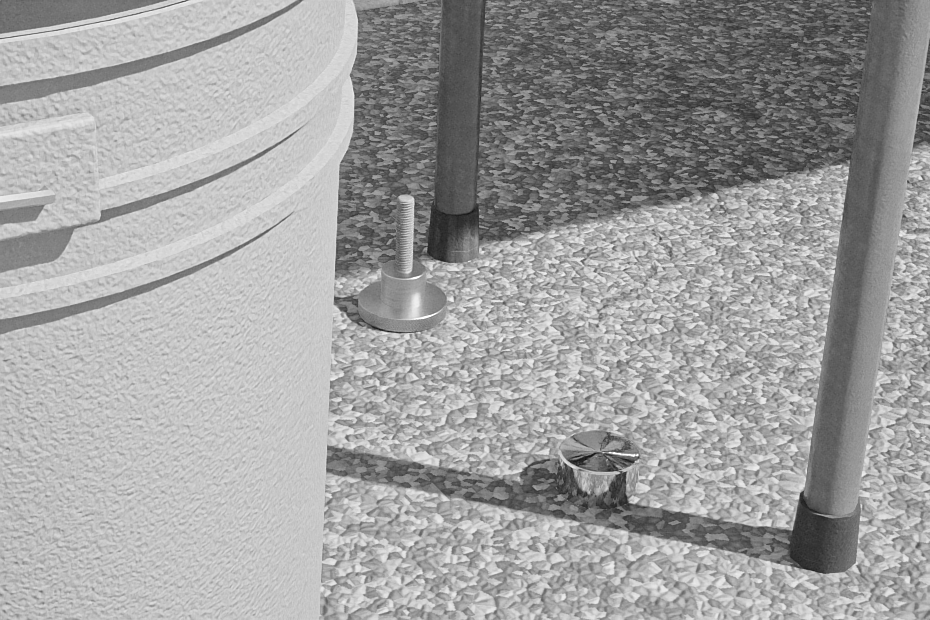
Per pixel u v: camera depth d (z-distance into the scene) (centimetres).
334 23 61.9
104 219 54.9
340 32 63.2
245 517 64.3
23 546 58.5
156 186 55.1
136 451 59.2
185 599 63.3
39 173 52.2
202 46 54.9
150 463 59.8
